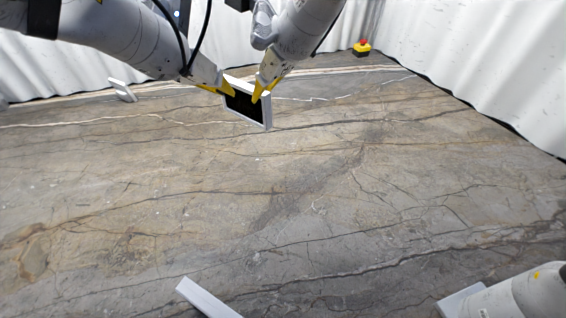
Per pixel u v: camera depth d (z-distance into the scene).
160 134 0.832
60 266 0.514
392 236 0.546
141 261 0.518
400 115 0.880
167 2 0.319
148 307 0.455
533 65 0.719
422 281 0.477
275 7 1.084
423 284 0.473
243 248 0.534
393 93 0.992
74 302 0.464
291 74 1.136
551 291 0.269
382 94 0.988
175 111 0.932
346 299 0.457
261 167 0.709
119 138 0.821
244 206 0.613
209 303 0.371
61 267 0.513
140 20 0.237
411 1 1.068
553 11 0.643
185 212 0.604
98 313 0.450
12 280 0.496
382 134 0.805
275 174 0.688
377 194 0.630
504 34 0.767
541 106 0.727
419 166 0.698
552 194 0.618
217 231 0.565
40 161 0.749
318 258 0.514
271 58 0.393
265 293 0.468
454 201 0.609
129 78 1.095
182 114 0.917
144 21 0.242
